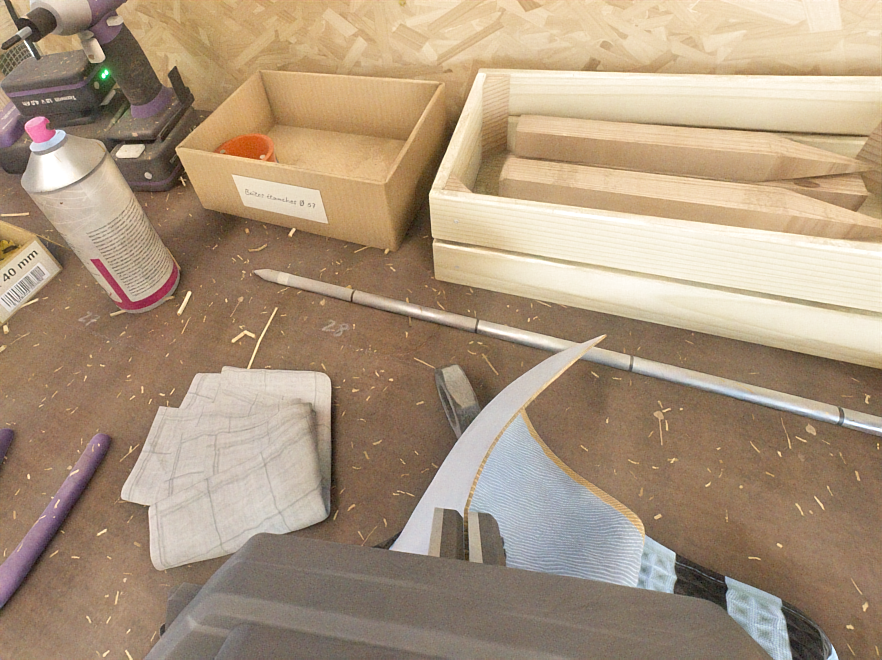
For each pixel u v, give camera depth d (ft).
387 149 1.884
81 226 1.278
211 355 1.366
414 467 1.059
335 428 1.153
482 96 1.545
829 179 1.266
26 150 2.146
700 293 1.078
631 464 0.988
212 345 1.390
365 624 0.276
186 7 2.063
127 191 1.362
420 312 1.247
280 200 1.594
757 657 0.260
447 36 1.686
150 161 1.868
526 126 1.508
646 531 0.907
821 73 1.333
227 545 0.974
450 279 1.384
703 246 0.995
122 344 1.450
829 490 0.908
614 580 0.789
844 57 1.292
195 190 1.793
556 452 1.029
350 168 1.841
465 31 1.648
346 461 1.094
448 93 1.835
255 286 1.522
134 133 1.880
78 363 1.429
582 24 1.485
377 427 1.137
